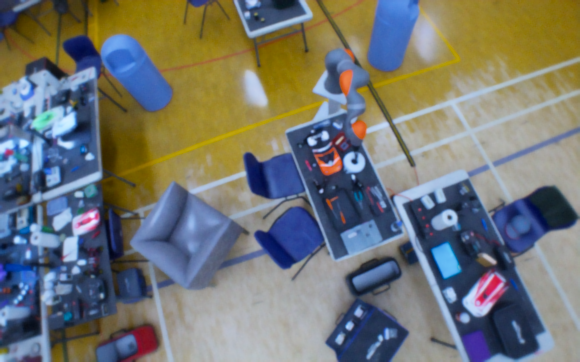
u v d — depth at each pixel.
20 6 3.934
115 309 2.254
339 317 2.510
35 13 4.997
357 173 2.465
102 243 2.463
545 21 3.763
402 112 3.450
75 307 2.237
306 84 3.713
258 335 2.761
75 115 2.998
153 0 4.662
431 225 2.254
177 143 3.598
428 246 2.201
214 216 2.746
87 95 3.087
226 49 4.060
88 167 2.752
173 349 2.776
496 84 3.469
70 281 2.367
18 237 2.507
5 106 3.202
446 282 2.094
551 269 2.669
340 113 2.682
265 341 2.736
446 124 3.342
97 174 2.717
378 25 3.136
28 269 2.358
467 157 3.177
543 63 3.518
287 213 2.693
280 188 2.797
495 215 2.484
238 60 3.964
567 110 3.252
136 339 2.534
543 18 3.785
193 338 2.800
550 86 3.389
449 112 3.393
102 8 4.764
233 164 3.423
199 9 4.437
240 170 3.388
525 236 2.404
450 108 3.410
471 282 2.072
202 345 2.769
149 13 4.548
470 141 3.240
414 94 3.522
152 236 2.530
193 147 3.554
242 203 3.250
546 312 2.541
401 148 3.293
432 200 2.322
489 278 1.975
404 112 3.448
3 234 2.529
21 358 2.088
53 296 2.332
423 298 2.728
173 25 4.369
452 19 3.903
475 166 3.132
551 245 2.749
